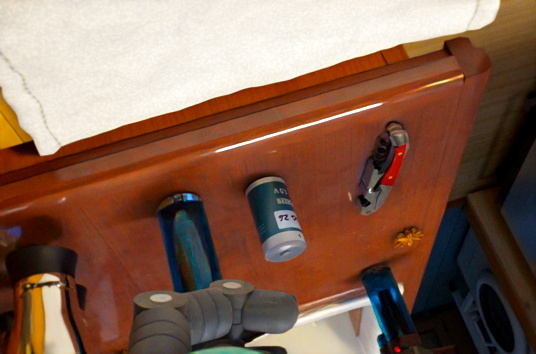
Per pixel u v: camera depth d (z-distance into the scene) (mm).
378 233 664
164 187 478
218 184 496
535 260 2547
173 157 457
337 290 775
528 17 1972
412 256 750
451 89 477
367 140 504
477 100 500
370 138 503
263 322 277
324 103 467
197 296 269
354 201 587
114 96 429
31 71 388
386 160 531
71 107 427
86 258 535
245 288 283
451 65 475
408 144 512
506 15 1934
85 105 430
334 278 738
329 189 554
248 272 654
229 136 461
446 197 638
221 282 289
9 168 478
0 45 367
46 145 440
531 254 2568
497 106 2370
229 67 438
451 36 1944
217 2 386
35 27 364
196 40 410
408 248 724
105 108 437
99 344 704
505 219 2725
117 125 453
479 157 2678
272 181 504
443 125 517
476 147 2595
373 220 634
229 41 419
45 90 407
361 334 1078
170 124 485
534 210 2433
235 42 422
